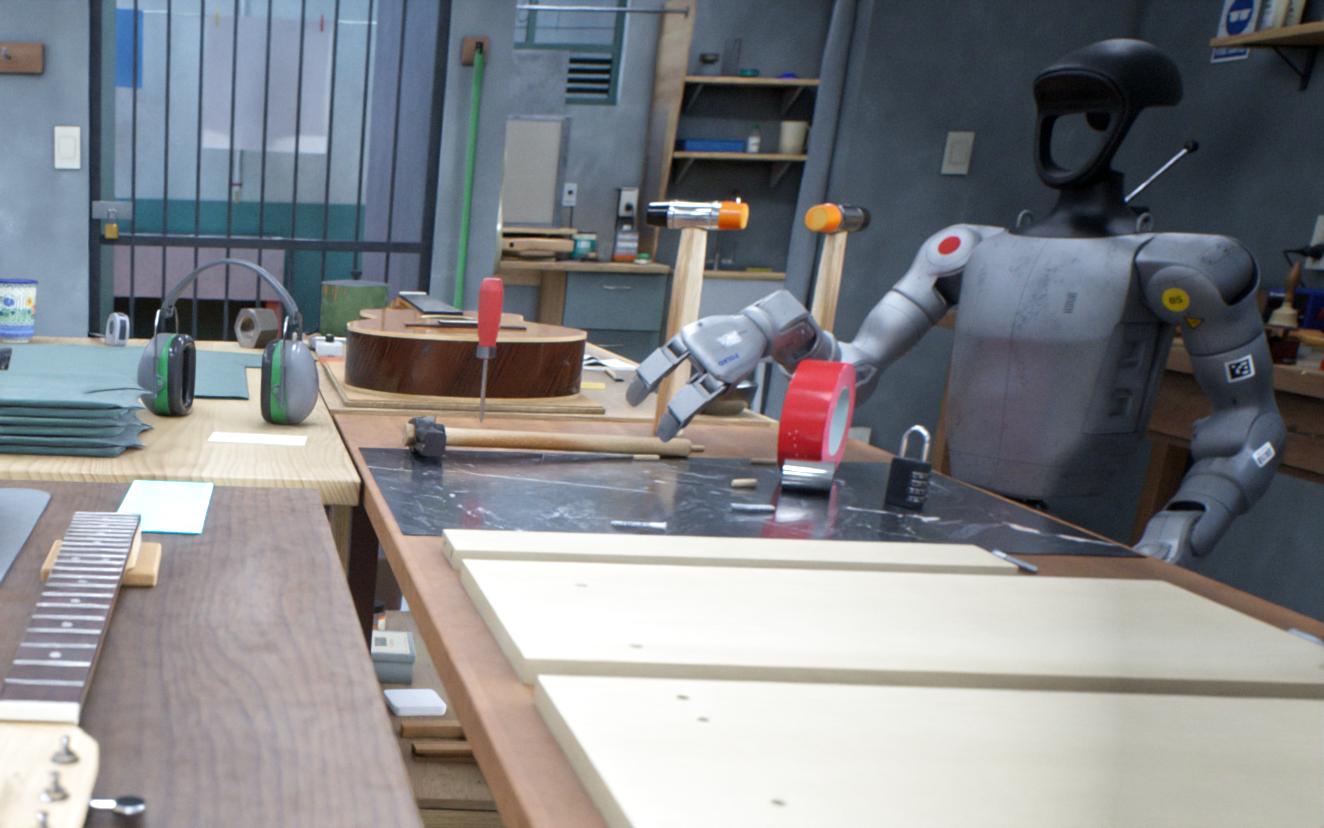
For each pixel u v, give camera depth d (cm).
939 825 68.2
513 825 75.9
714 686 87.1
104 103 481.3
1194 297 145.9
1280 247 348.9
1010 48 409.0
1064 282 154.6
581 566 114.9
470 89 416.1
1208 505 148.3
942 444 378.5
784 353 167.0
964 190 421.6
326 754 79.8
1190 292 145.9
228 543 127.1
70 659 82.9
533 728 84.5
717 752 76.6
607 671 91.7
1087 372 154.4
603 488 155.4
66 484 150.6
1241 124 363.7
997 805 70.7
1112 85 148.4
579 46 628.8
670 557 119.3
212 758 78.8
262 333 284.5
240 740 81.5
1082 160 418.1
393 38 566.3
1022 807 70.6
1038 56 409.5
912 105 414.5
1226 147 368.9
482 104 417.3
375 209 613.2
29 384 181.5
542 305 648.1
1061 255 155.6
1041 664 93.1
